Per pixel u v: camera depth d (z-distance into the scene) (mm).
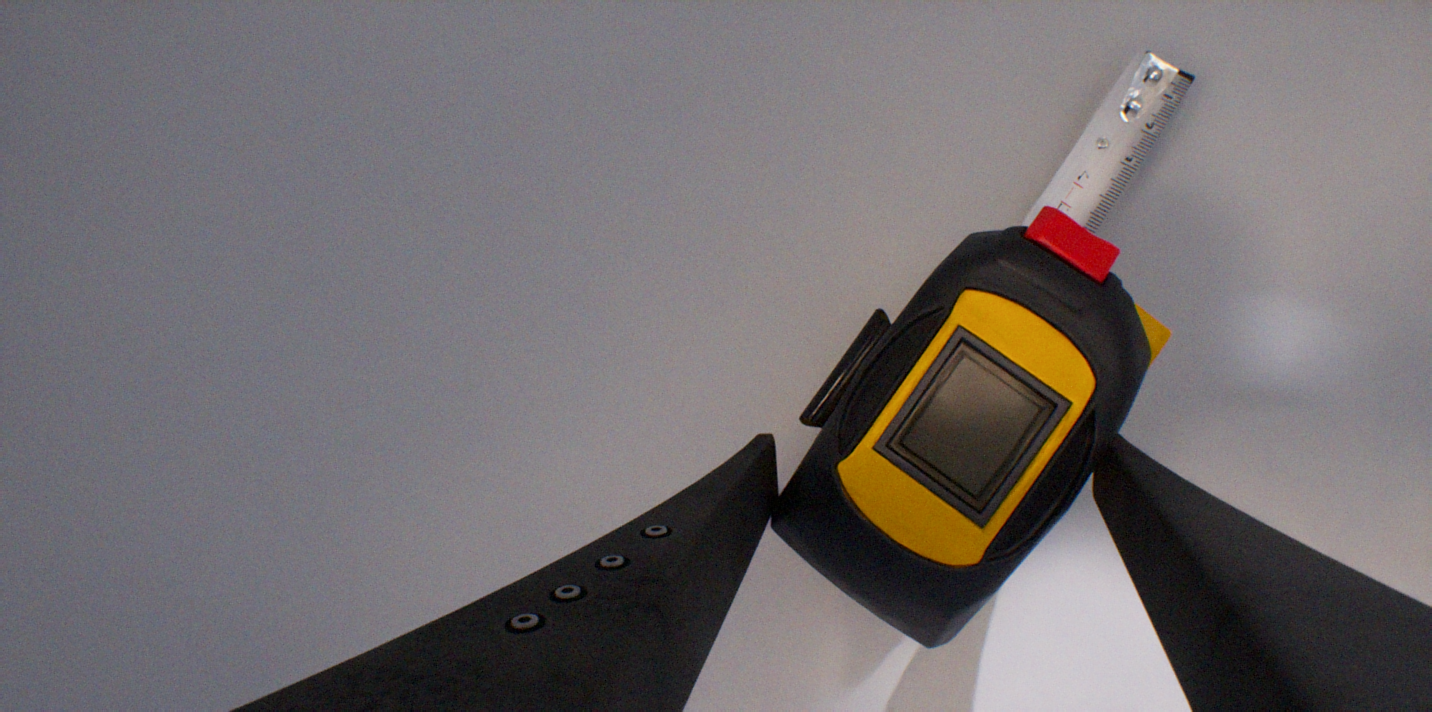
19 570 262
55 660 252
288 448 242
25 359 276
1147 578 111
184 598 243
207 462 249
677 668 99
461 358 233
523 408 226
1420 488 173
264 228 258
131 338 265
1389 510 174
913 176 212
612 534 114
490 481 225
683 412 216
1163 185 198
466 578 222
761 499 151
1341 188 187
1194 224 194
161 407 257
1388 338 179
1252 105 195
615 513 216
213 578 241
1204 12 202
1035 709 185
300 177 257
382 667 77
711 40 232
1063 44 209
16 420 273
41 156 292
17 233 288
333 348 244
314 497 237
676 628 100
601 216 230
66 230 281
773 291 216
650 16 237
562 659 79
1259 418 184
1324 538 176
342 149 255
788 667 200
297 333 248
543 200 235
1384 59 189
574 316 227
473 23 251
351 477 235
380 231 246
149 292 266
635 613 90
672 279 222
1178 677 95
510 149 240
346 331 243
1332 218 187
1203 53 200
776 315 215
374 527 231
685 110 230
